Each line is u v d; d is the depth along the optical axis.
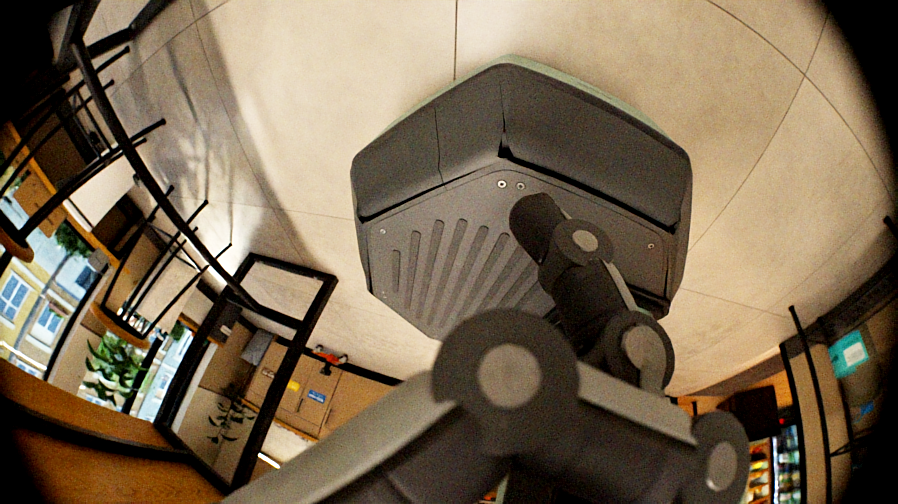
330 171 0.560
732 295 0.491
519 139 0.179
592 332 0.054
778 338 0.538
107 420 0.300
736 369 0.818
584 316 0.057
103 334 0.909
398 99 0.393
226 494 0.447
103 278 0.955
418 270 0.333
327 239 0.790
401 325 1.202
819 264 0.257
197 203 0.835
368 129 0.454
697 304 0.571
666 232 0.185
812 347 0.364
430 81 0.357
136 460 0.280
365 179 0.282
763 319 0.503
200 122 0.485
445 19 0.271
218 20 0.262
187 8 0.220
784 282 0.366
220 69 0.357
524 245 0.082
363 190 0.284
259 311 0.864
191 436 1.709
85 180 0.339
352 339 1.671
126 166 0.624
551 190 0.194
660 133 0.183
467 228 0.254
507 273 0.291
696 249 0.439
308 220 0.734
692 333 0.688
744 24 0.106
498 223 0.238
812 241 0.243
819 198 0.179
